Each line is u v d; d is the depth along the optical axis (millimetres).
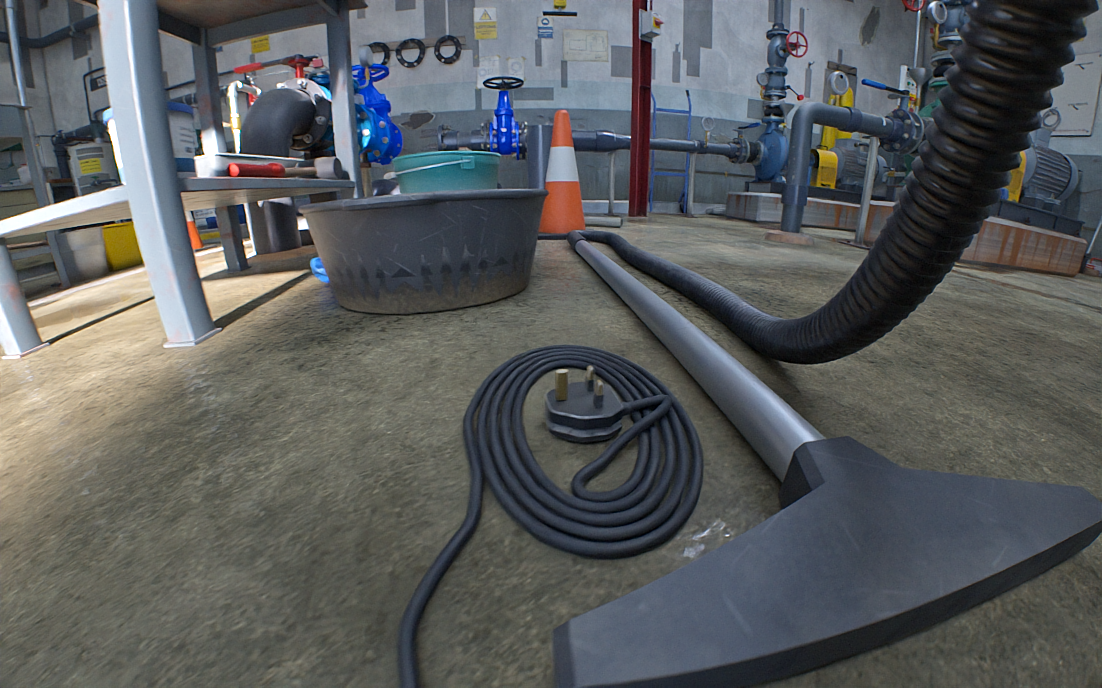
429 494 205
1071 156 1876
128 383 326
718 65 3131
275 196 867
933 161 113
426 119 3207
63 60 2396
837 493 143
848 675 105
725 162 3521
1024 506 122
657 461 220
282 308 580
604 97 3232
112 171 2725
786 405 220
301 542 169
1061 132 1900
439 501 201
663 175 3554
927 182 119
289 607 136
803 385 315
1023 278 1102
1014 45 68
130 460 212
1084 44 1536
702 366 295
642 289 483
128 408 278
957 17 1079
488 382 318
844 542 123
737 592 112
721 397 262
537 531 175
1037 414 243
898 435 237
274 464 223
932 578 104
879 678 101
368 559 163
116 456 215
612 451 228
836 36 2989
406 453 239
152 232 369
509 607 144
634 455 236
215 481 203
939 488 138
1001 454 203
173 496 187
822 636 95
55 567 126
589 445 247
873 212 1653
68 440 226
